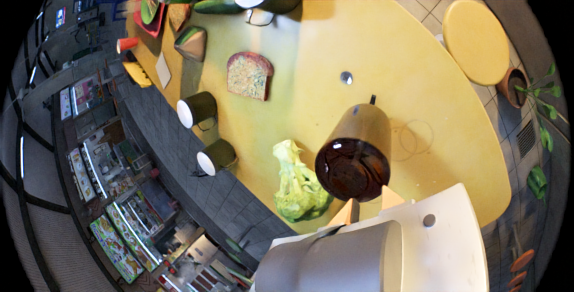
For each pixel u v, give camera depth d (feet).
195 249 13.909
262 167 1.656
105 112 15.804
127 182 12.774
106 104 15.242
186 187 11.185
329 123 1.103
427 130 0.786
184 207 15.118
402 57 0.684
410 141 0.874
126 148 15.397
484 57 0.757
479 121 0.558
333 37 0.814
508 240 1.713
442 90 0.639
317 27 0.822
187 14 1.121
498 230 2.029
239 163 1.817
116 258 8.301
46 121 6.031
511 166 1.537
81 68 6.509
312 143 1.245
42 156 4.582
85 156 10.887
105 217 9.590
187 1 0.913
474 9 0.535
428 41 0.559
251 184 1.900
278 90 1.165
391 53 0.705
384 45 0.702
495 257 2.134
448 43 0.972
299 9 0.802
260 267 0.264
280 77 1.106
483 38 0.654
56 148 7.098
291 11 0.828
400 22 0.589
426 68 0.639
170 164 10.856
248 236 9.553
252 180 1.850
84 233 6.800
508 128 1.417
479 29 0.633
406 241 0.185
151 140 11.207
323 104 1.058
